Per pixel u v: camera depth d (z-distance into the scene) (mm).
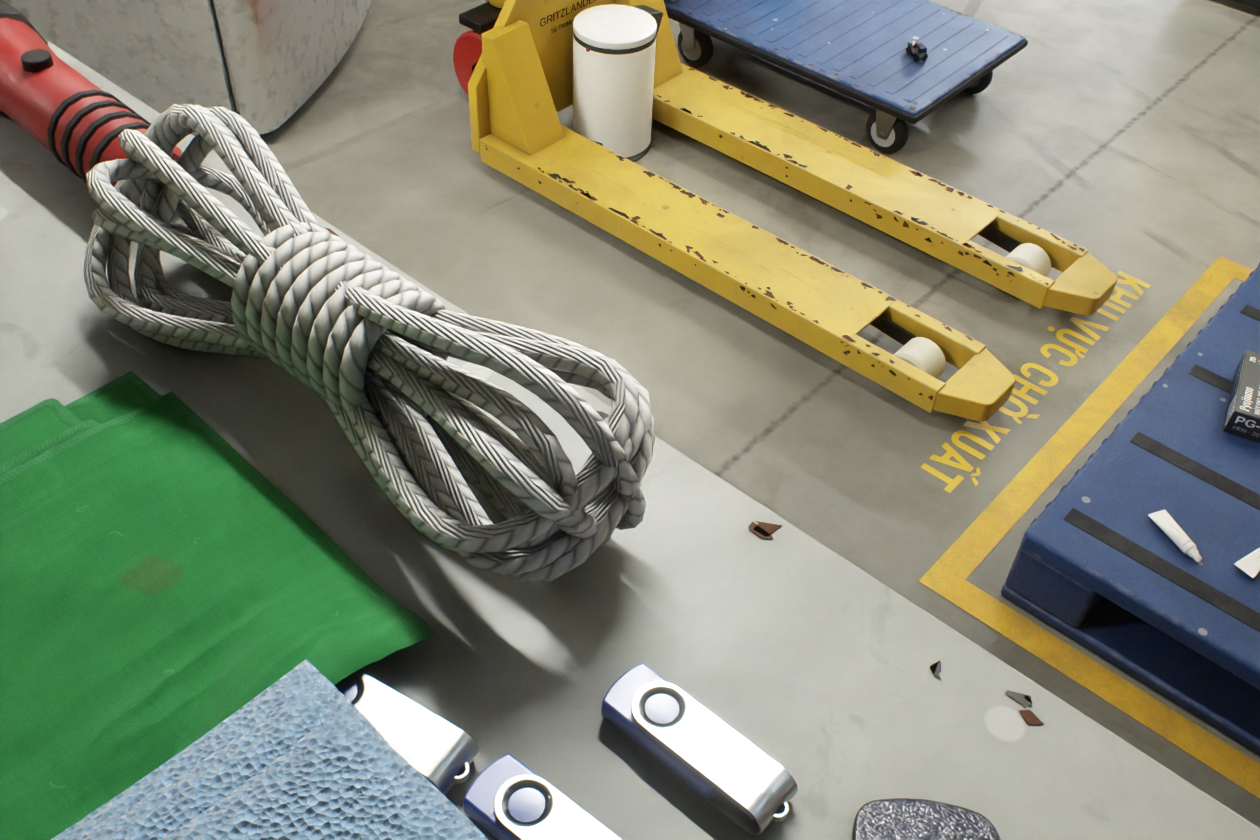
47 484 423
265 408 459
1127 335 2237
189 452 439
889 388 2058
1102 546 1682
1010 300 2300
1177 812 352
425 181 2523
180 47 2436
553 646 387
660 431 2020
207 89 2495
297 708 298
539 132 2456
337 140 2624
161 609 387
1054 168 2634
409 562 409
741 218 2317
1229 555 1678
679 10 2785
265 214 442
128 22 2415
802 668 384
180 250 437
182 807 279
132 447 437
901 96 2536
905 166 2465
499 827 332
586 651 386
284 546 409
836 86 2584
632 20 2462
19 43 569
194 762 294
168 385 467
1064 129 2751
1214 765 1605
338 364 403
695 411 2057
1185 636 1596
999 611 1775
